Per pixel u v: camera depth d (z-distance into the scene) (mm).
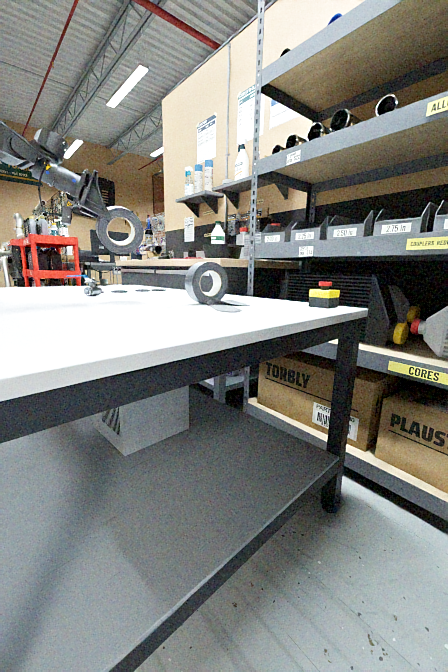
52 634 507
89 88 5794
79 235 8574
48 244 3887
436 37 1108
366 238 1072
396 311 1303
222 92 2217
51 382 328
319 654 679
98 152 8485
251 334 555
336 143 1111
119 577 603
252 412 1667
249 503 802
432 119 882
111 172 8796
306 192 1714
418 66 1265
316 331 748
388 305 1196
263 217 2060
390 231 1024
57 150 779
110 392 390
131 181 9199
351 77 1346
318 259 1759
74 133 7787
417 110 908
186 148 2645
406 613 765
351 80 1367
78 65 5139
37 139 751
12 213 7530
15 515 747
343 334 864
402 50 1177
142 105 6426
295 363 1446
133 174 9197
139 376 416
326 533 994
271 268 1777
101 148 8514
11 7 4028
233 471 928
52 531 704
